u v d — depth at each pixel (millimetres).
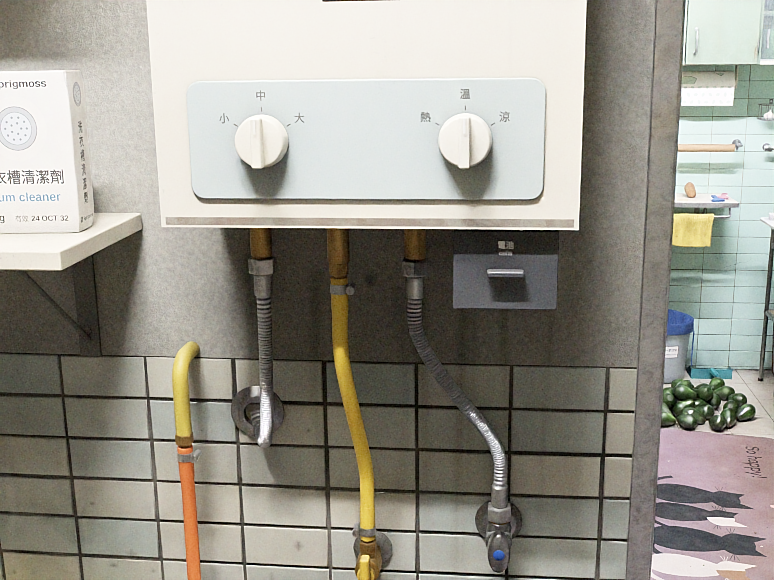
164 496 1087
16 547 1126
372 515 1013
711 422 3862
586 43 917
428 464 1041
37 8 968
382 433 1038
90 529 1109
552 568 1055
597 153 941
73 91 877
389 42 776
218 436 1061
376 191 804
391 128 790
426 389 1020
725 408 3952
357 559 1036
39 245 840
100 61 974
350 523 1069
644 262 957
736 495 3306
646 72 917
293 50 786
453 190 796
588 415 1007
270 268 925
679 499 3285
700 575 2807
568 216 794
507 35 764
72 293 1040
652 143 928
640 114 927
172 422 1063
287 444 1056
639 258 962
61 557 1123
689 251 4502
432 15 767
